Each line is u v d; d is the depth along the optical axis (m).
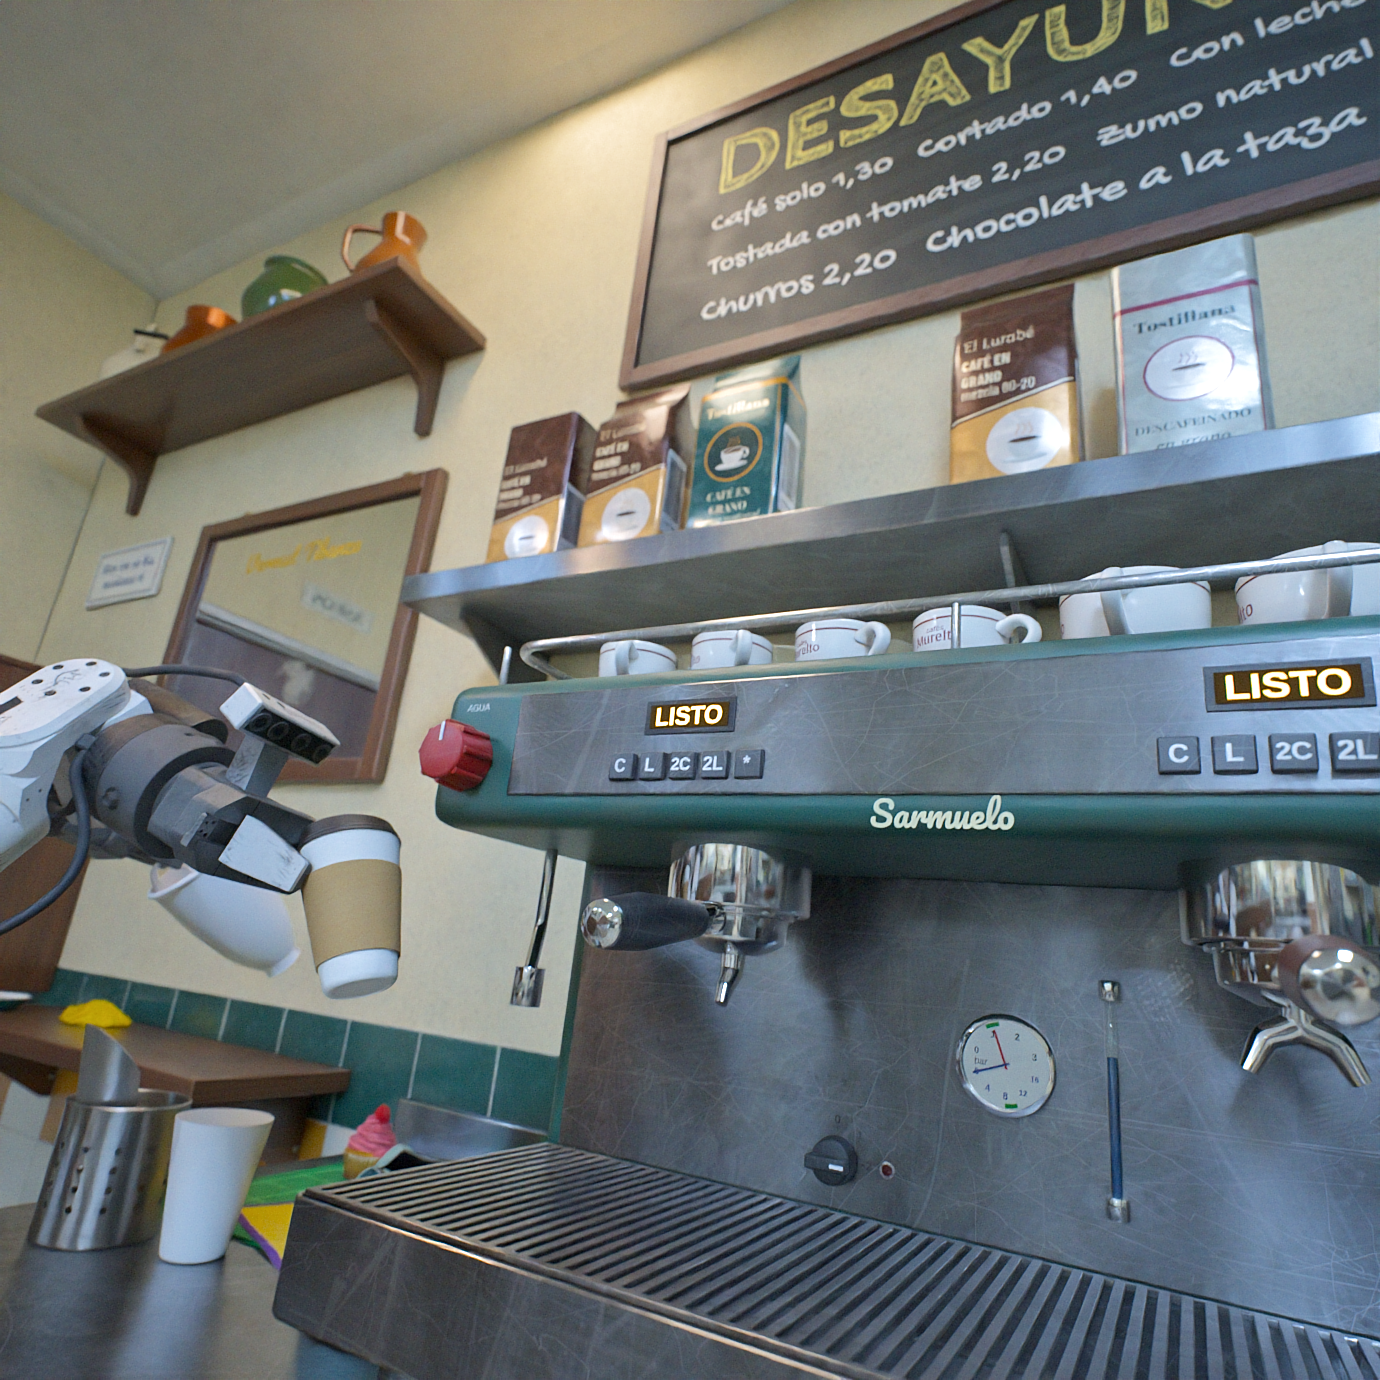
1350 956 0.289
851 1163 0.572
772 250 1.396
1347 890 0.385
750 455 1.105
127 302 2.474
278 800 1.587
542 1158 0.641
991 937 0.584
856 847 0.508
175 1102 0.847
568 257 1.680
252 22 1.753
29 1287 0.651
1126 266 0.939
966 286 1.185
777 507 1.066
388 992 1.321
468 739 0.579
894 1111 0.579
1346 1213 0.459
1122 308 0.926
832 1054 0.609
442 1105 1.208
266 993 1.446
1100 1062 0.532
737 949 0.538
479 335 1.694
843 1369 0.345
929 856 0.512
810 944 0.641
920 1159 0.563
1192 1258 0.483
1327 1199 0.464
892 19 1.458
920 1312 0.409
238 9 1.730
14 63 1.893
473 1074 1.200
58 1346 0.570
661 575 1.039
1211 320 0.876
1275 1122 0.484
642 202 1.624
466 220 1.896
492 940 1.258
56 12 1.774
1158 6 1.189
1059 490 0.804
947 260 1.225
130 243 2.371
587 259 1.650
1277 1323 0.452
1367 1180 0.459
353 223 2.139
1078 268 1.126
